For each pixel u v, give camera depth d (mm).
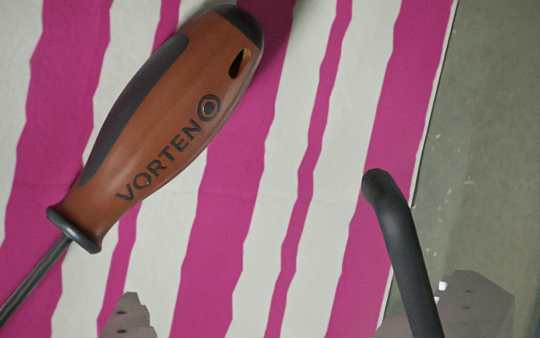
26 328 379
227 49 359
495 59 445
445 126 442
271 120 403
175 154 358
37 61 357
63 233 361
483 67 443
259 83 397
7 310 358
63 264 379
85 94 368
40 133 363
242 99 395
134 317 275
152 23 372
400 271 123
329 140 417
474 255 466
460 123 445
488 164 457
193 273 404
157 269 397
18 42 353
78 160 372
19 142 361
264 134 403
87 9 361
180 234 397
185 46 358
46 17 355
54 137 366
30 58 356
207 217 400
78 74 365
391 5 414
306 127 411
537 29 451
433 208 449
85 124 370
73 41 361
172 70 356
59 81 362
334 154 419
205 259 405
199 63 357
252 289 417
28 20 353
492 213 464
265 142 404
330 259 431
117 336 265
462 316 272
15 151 361
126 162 355
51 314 382
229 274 411
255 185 406
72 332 387
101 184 356
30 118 361
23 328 378
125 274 391
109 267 388
